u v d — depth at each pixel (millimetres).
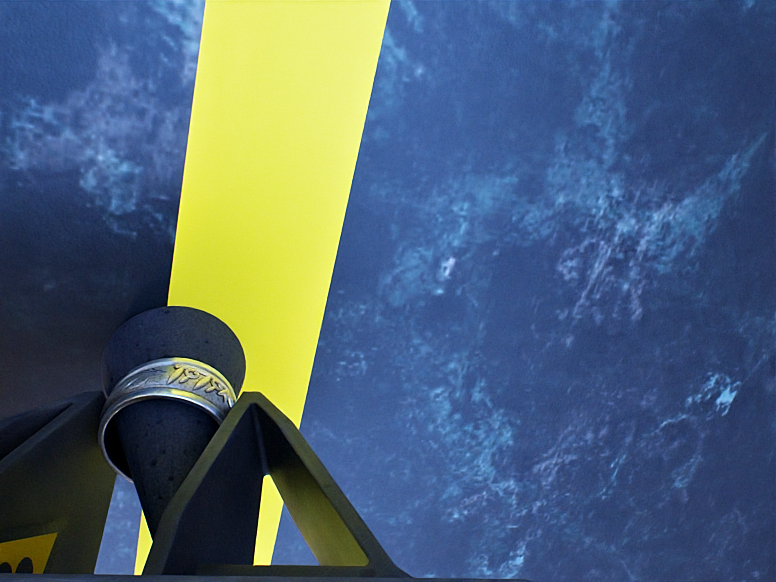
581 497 178
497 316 148
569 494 177
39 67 106
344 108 121
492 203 137
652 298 158
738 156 148
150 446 100
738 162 149
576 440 169
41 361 125
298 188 125
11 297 119
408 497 162
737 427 183
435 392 152
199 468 88
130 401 104
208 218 123
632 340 161
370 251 134
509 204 138
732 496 195
